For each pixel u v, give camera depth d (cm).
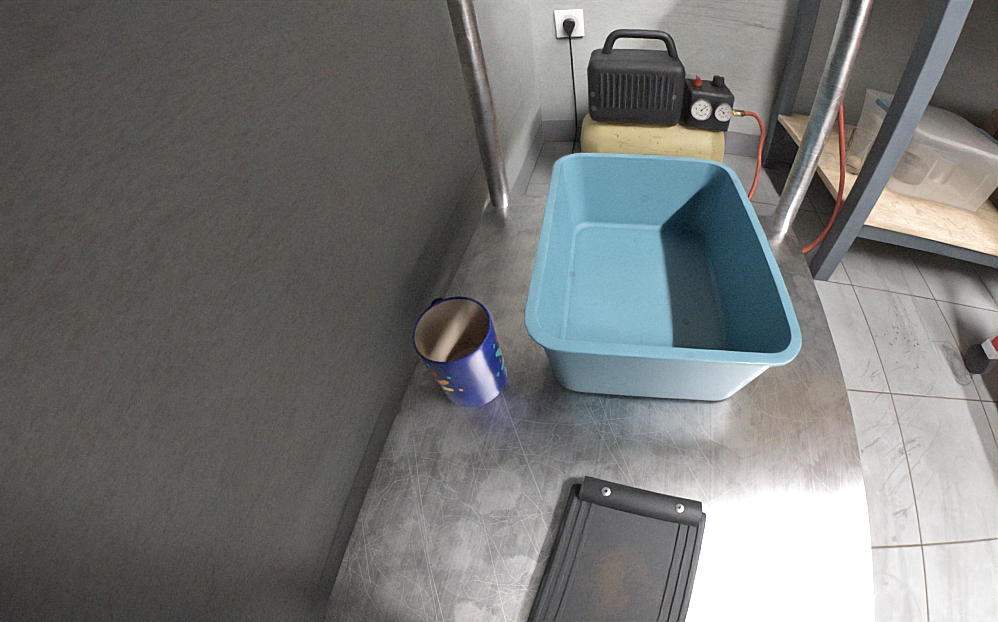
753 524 27.7
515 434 37.8
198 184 18.3
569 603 25.7
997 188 47.6
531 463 35.6
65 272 11.1
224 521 21.6
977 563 27.3
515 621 26.5
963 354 48.9
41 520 9.2
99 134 11.3
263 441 26.1
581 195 52.2
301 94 24.9
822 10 58.9
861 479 26.9
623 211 52.7
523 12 80.4
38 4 6.1
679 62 64.4
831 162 65.2
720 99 66.7
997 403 40.3
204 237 19.5
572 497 31.5
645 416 36.6
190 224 18.3
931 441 42.0
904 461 42.0
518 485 34.4
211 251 20.3
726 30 74.3
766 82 81.8
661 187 48.2
